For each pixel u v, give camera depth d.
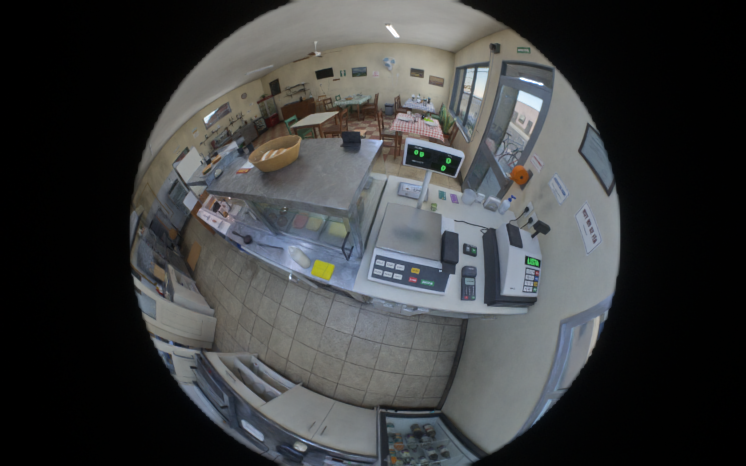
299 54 1.831
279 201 0.453
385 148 2.927
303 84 3.494
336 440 0.250
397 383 1.013
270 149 0.583
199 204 1.358
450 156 0.450
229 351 0.941
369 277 0.643
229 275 1.536
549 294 0.381
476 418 0.273
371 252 0.755
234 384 0.323
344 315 1.404
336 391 0.948
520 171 0.682
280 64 2.127
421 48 1.851
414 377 1.039
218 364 0.378
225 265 1.611
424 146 0.454
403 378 1.042
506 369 0.423
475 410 0.359
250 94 2.897
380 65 2.772
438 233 0.656
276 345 1.162
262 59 0.973
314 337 1.266
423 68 2.554
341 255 0.790
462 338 1.165
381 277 0.635
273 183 0.482
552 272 0.404
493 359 0.606
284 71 2.751
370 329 1.333
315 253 0.796
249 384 0.552
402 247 0.625
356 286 0.671
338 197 0.426
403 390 0.961
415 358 1.156
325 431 0.324
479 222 0.843
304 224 0.966
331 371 1.079
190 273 1.418
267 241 0.833
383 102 4.086
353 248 0.702
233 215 0.899
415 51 2.021
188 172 0.925
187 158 0.792
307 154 0.571
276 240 0.837
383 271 0.635
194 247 1.739
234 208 1.011
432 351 1.180
